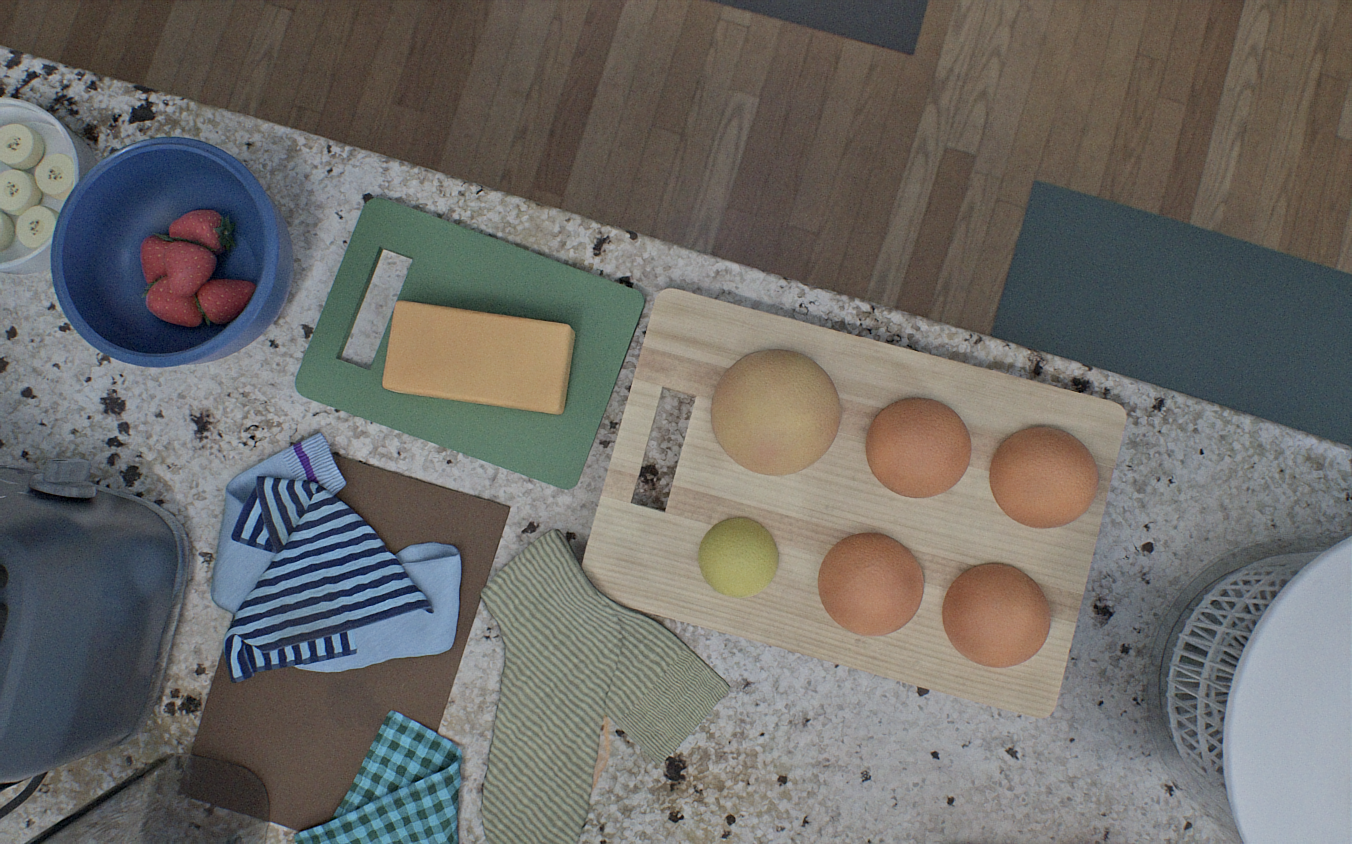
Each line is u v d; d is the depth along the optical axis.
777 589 0.645
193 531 0.666
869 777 0.658
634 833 0.655
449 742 0.653
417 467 0.669
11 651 0.503
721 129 1.621
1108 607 0.665
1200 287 1.598
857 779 0.658
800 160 1.619
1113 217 1.605
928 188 1.616
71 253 0.613
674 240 1.610
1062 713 0.660
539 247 0.678
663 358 0.654
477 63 1.627
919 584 0.626
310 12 1.632
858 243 1.611
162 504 0.667
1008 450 0.637
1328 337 1.594
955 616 0.629
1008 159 1.619
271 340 0.674
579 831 0.651
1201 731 0.578
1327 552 0.514
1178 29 1.633
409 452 0.670
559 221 0.680
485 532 0.663
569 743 0.654
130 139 0.682
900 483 0.631
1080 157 1.620
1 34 1.630
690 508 0.648
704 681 0.657
